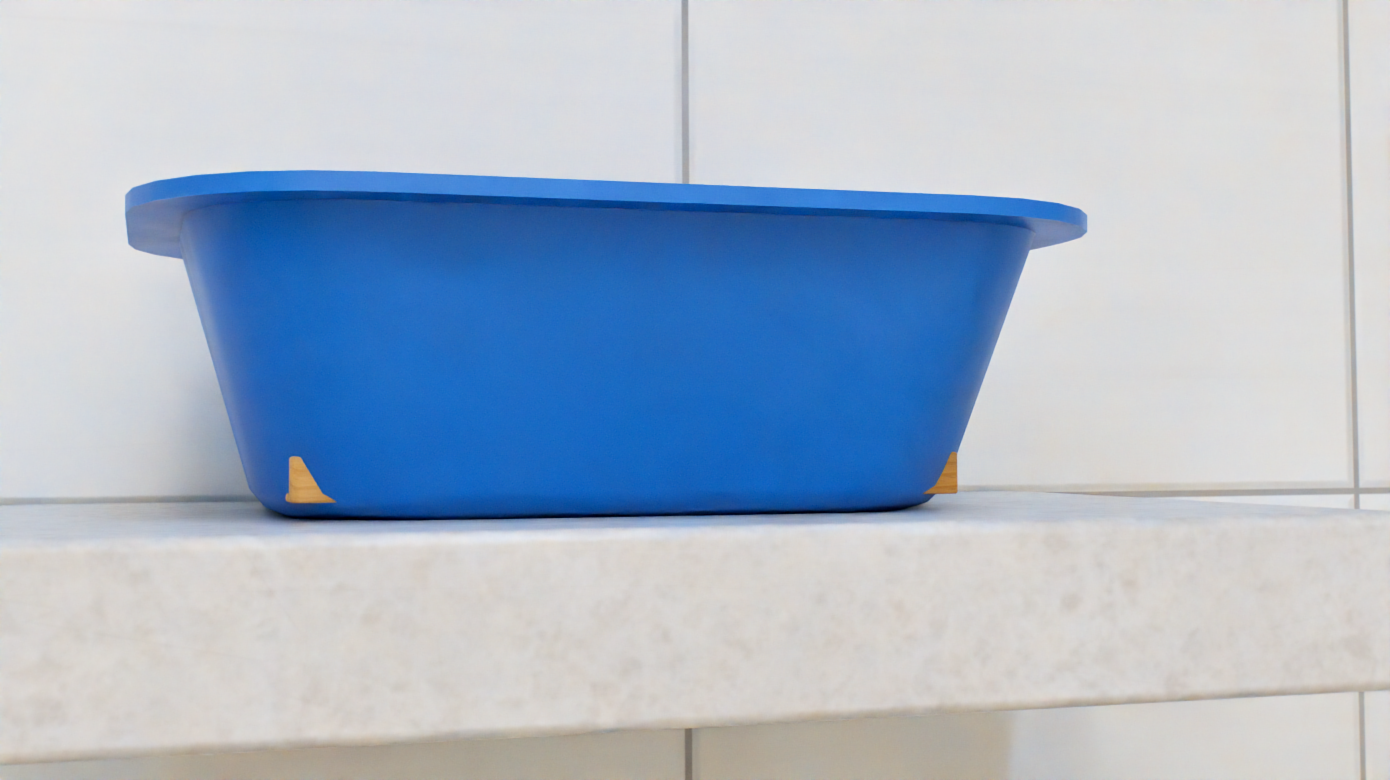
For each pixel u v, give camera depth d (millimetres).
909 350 399
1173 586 378
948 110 589
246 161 521
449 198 355
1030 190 596
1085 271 601
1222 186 618
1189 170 615
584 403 379
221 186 346
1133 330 605
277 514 416
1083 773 592
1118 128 607
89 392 505
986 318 410
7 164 501
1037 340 594
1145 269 608
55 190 505
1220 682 380
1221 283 616
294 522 373
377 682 328
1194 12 618
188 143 516
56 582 312
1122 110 608
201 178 348
